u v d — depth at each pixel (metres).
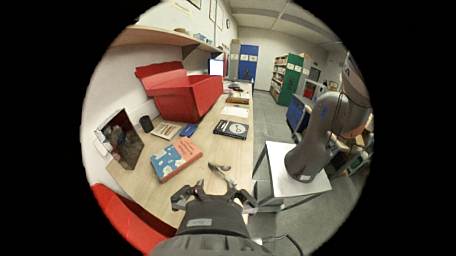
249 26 2.876
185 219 0.064
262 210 0.740
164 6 0.251
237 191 0.170
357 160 0.821
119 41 0.152
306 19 1.056
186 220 0.062
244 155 0.438
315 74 3.557
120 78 0.303
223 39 1.775
